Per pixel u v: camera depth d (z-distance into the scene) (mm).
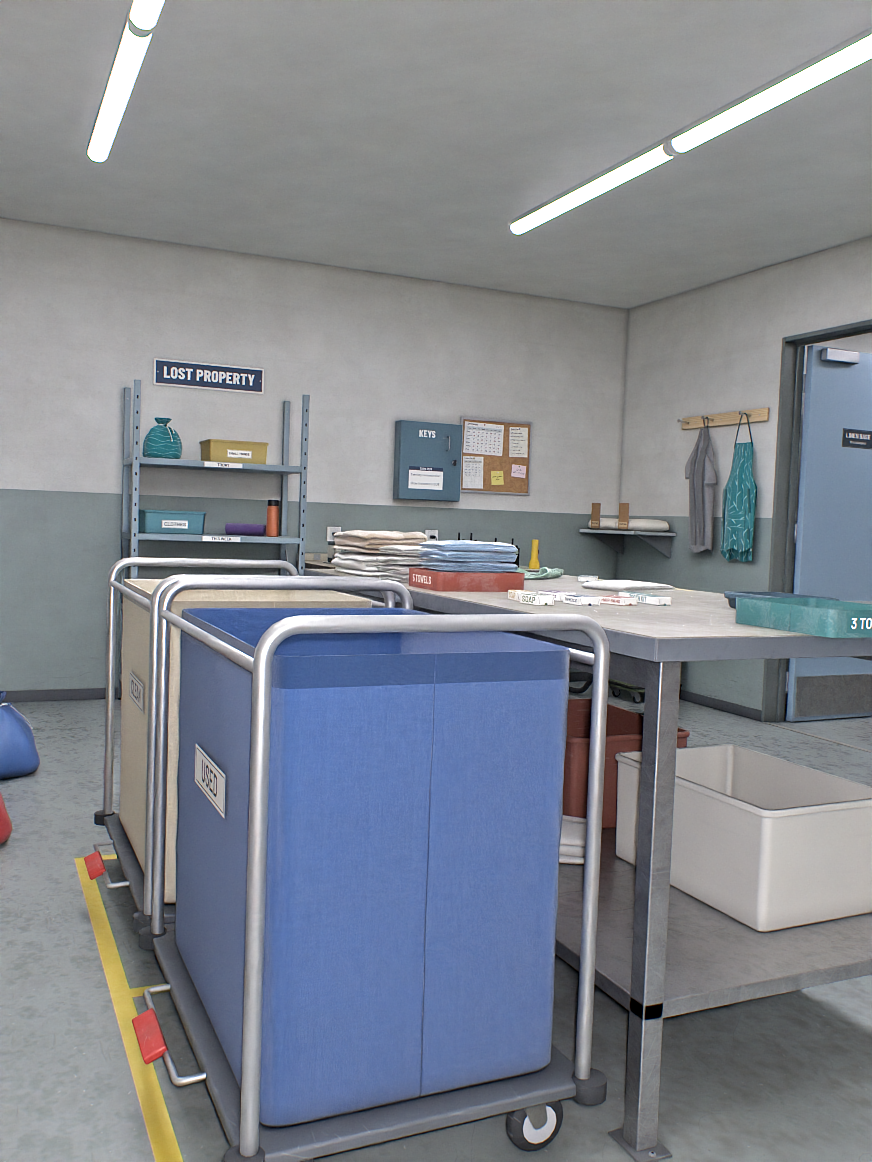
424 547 2459
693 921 1966
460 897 1514
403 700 1453
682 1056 1939
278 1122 1417
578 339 6452
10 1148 1586
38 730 4567
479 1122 1701
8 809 3360
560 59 3103
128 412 5311
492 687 1512
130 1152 1587
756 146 3742
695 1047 1974
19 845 3007
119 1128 1648
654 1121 1638
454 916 1512
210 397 5517
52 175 4360
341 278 5779
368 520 5943
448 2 2788
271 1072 1413
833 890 1989
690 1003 1653
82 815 3324
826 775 2209
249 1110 1353
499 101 3428
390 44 3046
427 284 5999
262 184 4377
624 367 6609
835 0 2703
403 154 3956
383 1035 1472
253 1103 1354
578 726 3055
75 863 2871
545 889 1571
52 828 3177
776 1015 2118
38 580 5216
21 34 3069
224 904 1600
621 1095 1797
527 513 6381
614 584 2586
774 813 1898
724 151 3802
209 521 5559
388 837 1458
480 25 2910
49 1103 1710
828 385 5376
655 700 1596
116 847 2600
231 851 1577
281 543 5698
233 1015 1539
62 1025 1969
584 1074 1577
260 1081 1421
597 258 5377
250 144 3910
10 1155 1569
